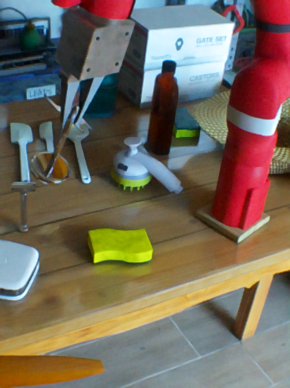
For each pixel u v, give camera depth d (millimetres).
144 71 1571
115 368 1900
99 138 1494
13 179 1324
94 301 1062
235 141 1152
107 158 1427
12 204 1254
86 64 876
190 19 1611
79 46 868
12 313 1018
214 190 1369
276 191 1391
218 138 1366
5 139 1449
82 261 1141
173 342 2011
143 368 1911
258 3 1030
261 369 1950
